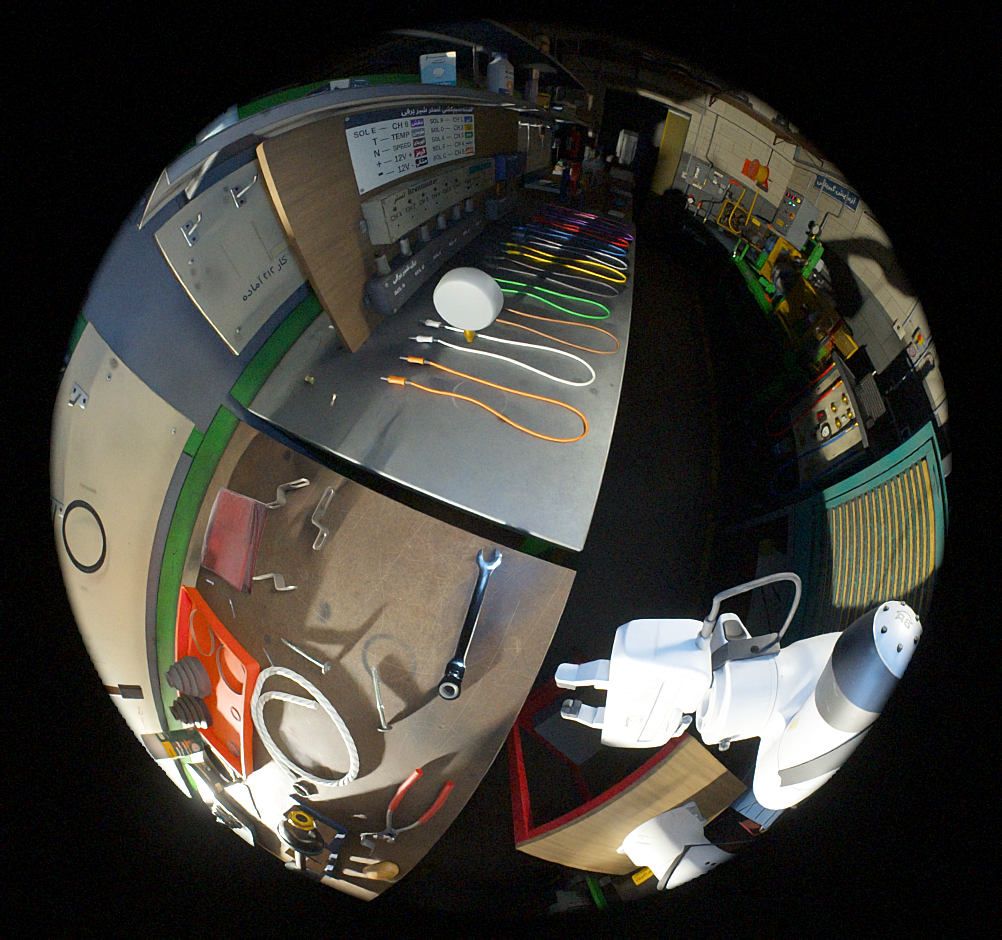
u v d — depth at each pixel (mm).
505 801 677
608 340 436
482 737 229
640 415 1411
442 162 318
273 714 205
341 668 253
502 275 504
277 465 347
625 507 1230
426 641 274
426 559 309
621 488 1263
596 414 380
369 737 218
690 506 1230
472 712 243
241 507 309
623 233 649
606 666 175
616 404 388
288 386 402
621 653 144
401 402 384
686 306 1857
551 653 1002
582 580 1115
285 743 185
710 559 1129
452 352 418
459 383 396
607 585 1105
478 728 234
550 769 767
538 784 727
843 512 429
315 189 170
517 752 507
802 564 574
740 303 1498
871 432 399
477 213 479
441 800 174
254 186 139
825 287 627
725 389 1524
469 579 302
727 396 1502
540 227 610
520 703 248
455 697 243
